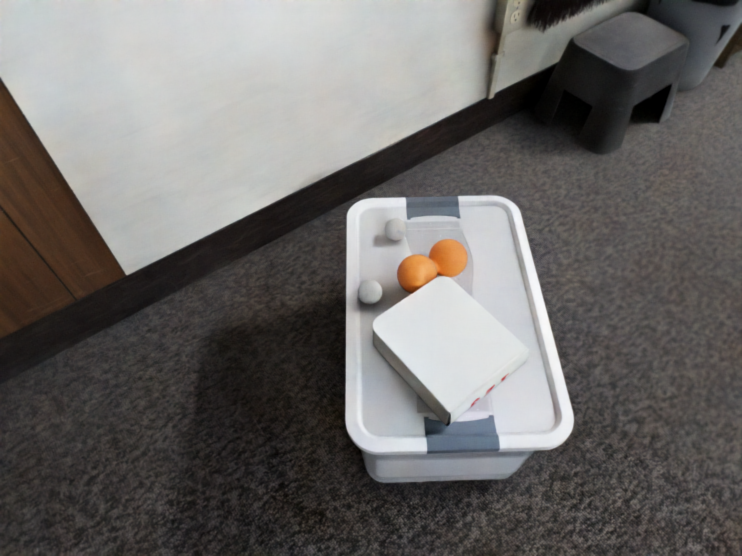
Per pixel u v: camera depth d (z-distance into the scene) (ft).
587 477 2.982
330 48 3.255
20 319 3.175
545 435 2.274
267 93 3.192
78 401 3.288
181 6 2.558
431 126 4.371
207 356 3.470
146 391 3.325
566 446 3.090
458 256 2.689
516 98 4.870
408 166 4.521
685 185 4.387
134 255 3.386
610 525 2.830
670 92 4.659
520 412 2.366
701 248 3.979
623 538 2.791
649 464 3.021
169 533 2.829
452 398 2.245
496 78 4.424
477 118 4.700
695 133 4.791
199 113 3.001
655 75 4.326
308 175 3.880
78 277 3.233
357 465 3.036
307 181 3.915
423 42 3.700
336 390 3.316
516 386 2.443
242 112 3.173
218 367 3.421
